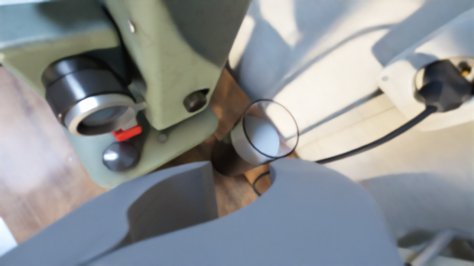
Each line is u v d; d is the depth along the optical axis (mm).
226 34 136
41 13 102
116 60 133
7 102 230
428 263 188
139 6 85
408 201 247
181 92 172
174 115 210
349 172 295
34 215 204
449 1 142
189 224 81
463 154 182
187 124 252
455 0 140
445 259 187
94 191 229
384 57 188
